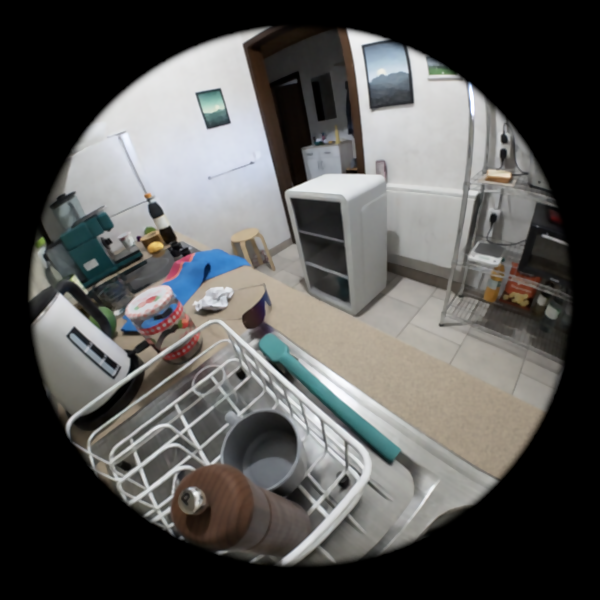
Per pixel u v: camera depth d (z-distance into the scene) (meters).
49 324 0.287
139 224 1.242
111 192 1.094
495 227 1.261
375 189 1.317
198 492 0.098
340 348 0.396
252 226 2.467
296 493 0.249
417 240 1.589
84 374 0.329
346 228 1.300
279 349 0.372
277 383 0.373
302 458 0.216
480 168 1.153
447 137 1.186
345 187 1.277
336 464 0.266
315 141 3.646
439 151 1.262
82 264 0.824
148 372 0.441
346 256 1.425
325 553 0.192
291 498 0.245
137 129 1.509
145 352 0.490
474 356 1.261
